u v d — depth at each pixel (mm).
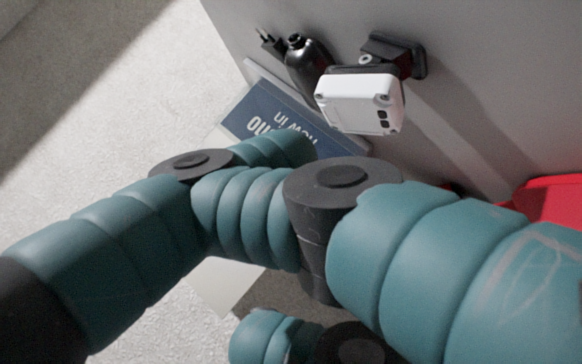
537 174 213
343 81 191
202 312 520
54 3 765
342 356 57
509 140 204
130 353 526
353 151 435
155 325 530
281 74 419
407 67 205
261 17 316
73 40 724
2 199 652
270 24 315
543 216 184
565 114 159
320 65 267
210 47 647
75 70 701
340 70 199
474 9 146
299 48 266
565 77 143
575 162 180
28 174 655
